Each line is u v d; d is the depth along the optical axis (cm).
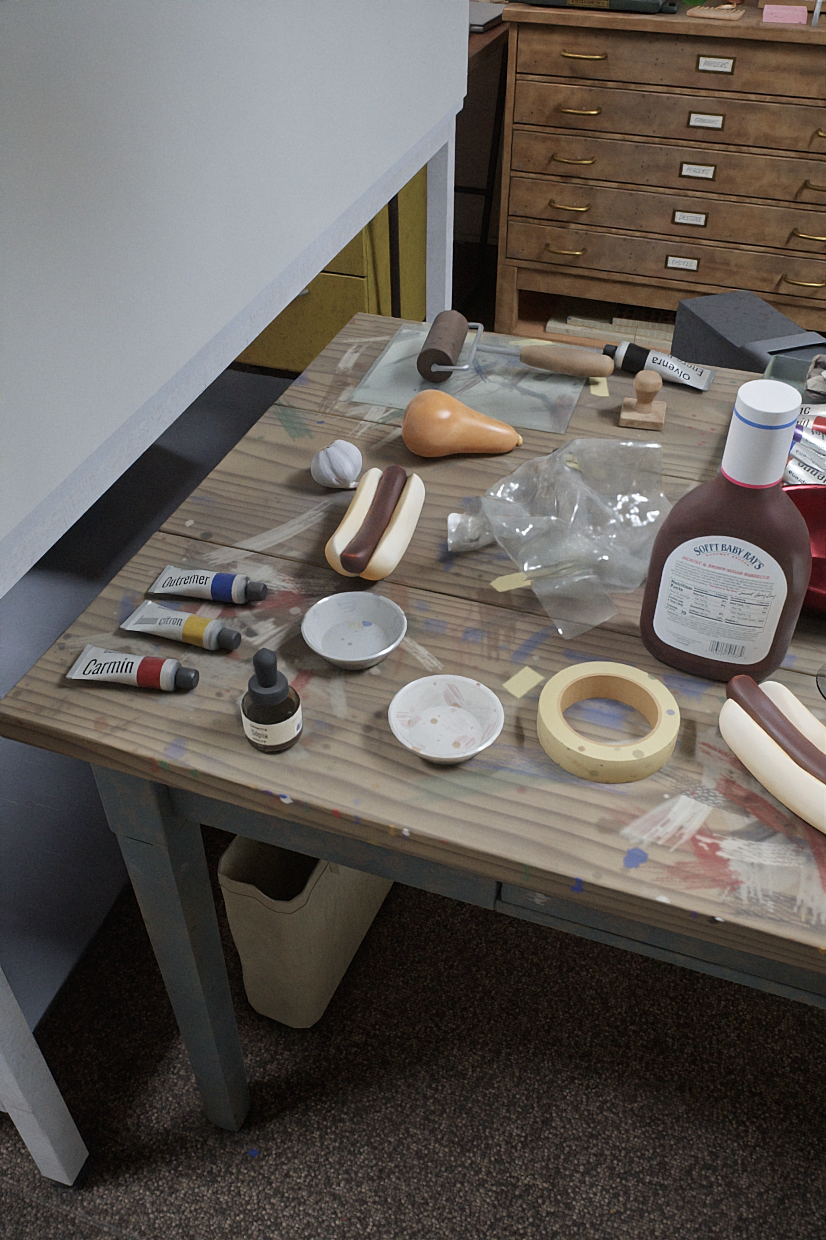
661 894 67.7
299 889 151.9
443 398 103.4
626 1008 142.4
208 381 115.7
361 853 84.8
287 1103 132.8
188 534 97.5
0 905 127.8
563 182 248.6
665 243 248.7
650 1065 136.4
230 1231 121.6
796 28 212.5
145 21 88.5
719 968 78.4
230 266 111.8
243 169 110.2
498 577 92.5
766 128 226.6
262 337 260.1
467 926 152.1
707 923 67.1
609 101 233.8
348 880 135.6
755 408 67.4
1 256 77.4
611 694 80.8
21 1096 109.0
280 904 121.2
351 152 137.4
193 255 103.9
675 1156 127.8
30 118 77.4
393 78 146.5
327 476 100.1
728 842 70.8
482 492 102.6
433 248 195.5
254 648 85.5
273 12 109.6
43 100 78.4
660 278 254.8
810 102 221.1
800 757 71.8
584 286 262.8
